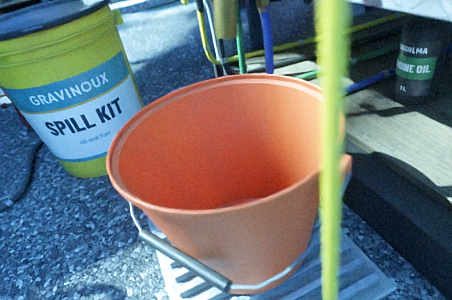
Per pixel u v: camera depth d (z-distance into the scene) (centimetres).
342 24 11.9
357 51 93.5
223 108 56.2
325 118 14.5
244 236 35.1
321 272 52.7
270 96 52.7
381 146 58.8
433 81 63.8
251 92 53.9
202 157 59.4
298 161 54.1
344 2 11.5
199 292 53.9
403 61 63.7
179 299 53.5
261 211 32.0
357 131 63.6
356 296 48.7
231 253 38.1
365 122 65.5
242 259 39.6
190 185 59.4
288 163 56.7
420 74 62.8
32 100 70.9
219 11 33.3
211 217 30.4
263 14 56.1
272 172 60.6
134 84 86.2
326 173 16.3
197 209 61.6
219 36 34.9
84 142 79.4
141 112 49.7
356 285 48.2
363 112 68.4
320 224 58.2
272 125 55.3
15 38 61.5
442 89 69.9
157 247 44.5
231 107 56.1
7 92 72.4
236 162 61.8
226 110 56.4
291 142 54.0
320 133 45.7
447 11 29.8
